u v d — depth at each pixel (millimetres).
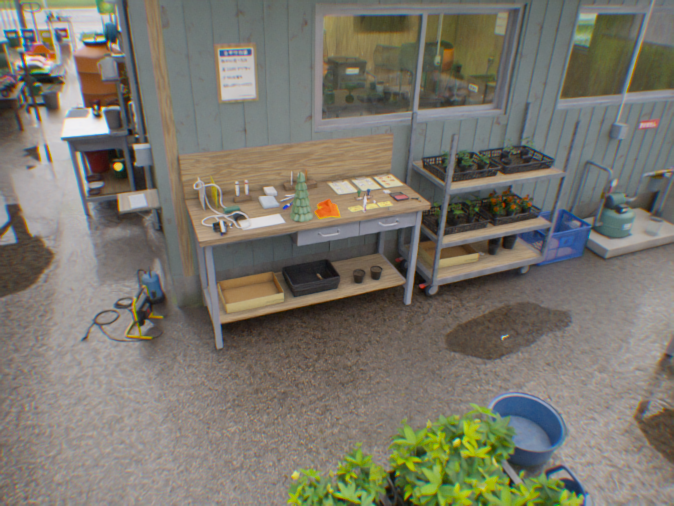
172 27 2798
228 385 3050
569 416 2911
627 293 4002
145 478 2497
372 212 3209
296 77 3199
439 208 3981
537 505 1990
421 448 2219
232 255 3652
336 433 2769
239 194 3291
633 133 4627
